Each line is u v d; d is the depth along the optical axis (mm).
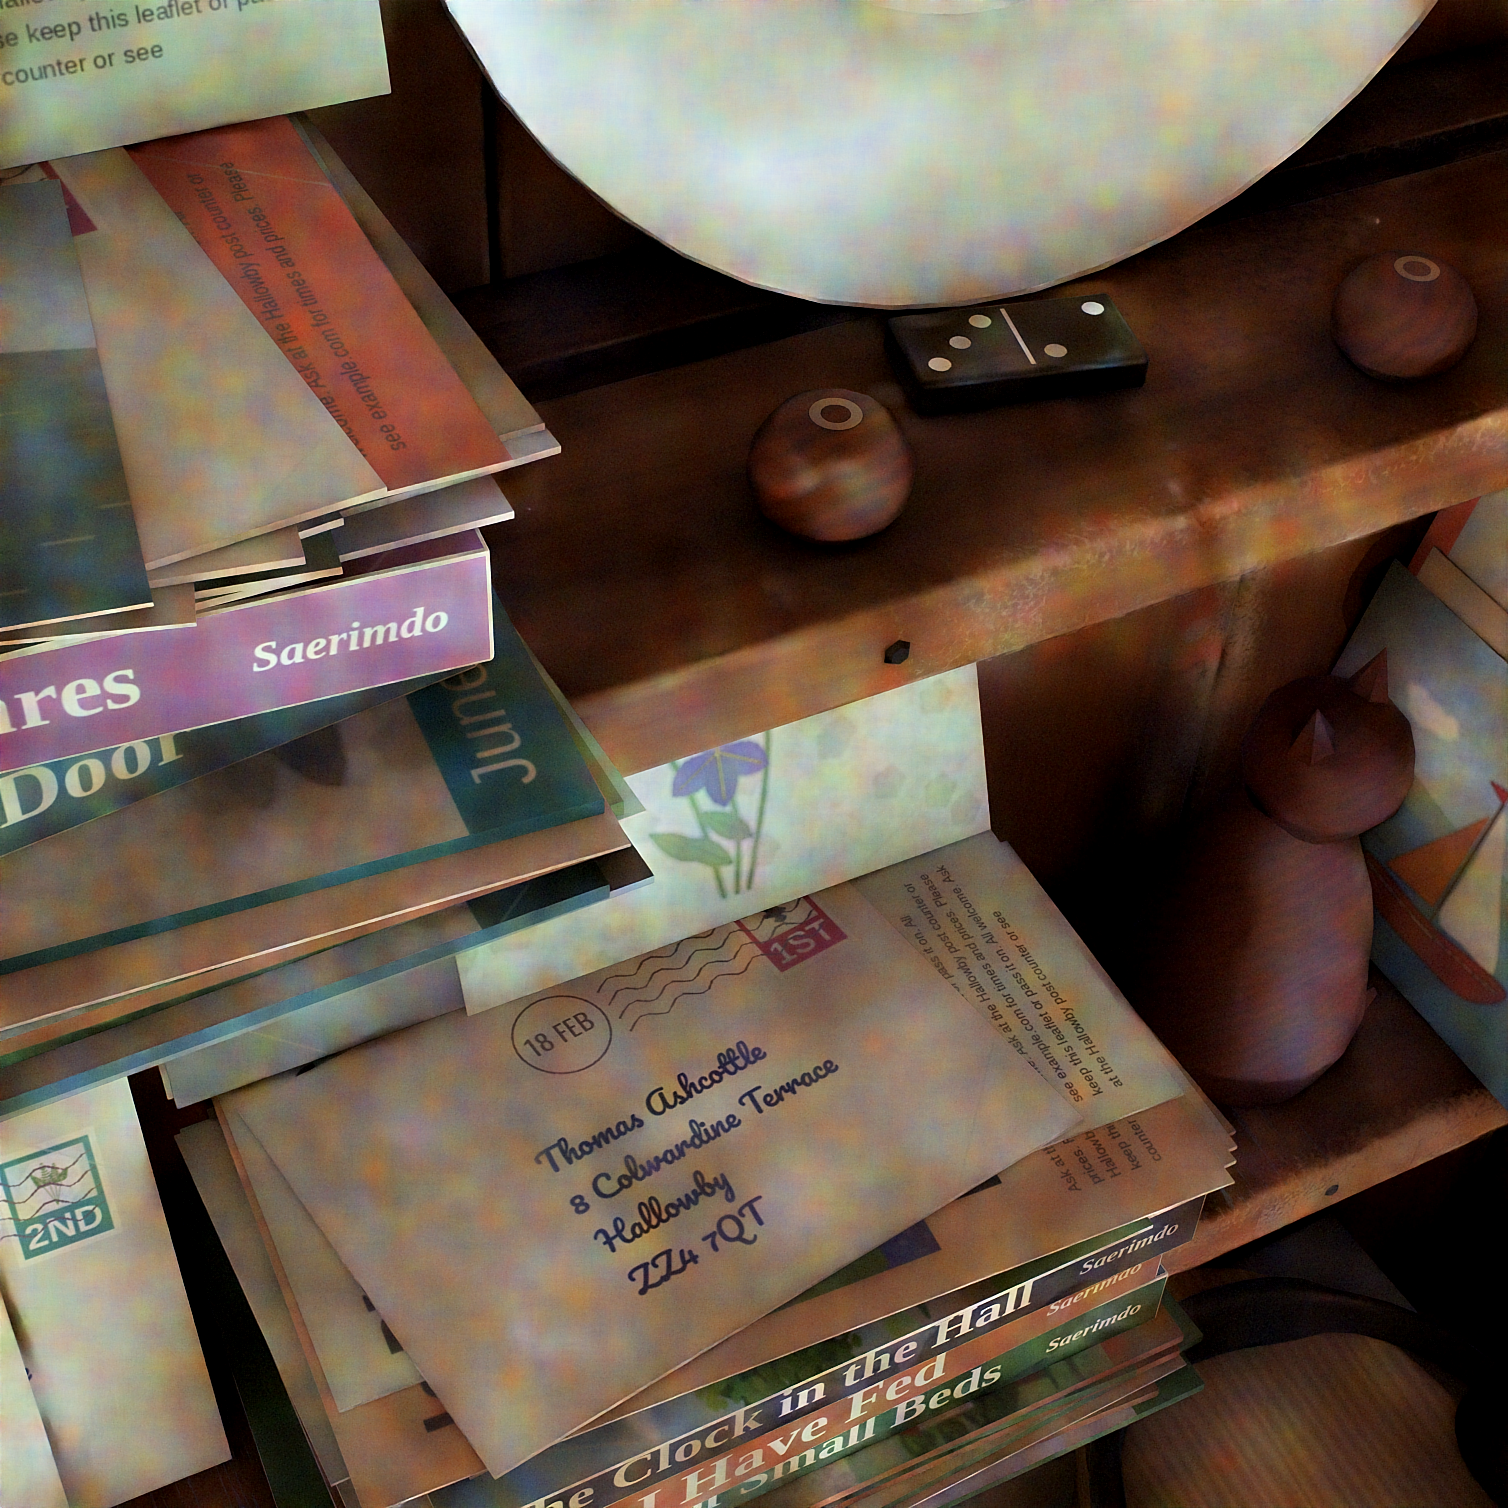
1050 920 609
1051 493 451
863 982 589
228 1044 552
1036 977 595
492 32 411
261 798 355
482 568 335
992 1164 552
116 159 370
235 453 319
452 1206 537
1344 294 477
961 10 472
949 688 607
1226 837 643
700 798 584
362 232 361
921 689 603
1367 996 708
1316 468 461
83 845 347
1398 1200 1042
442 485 340
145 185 365
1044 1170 554
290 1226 532
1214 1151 569
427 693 373
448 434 326
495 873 351
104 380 329
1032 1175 553
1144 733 713
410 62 451
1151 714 709
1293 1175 672
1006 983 593
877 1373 545
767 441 427
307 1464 577
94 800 348
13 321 337
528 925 362
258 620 326
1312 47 503
